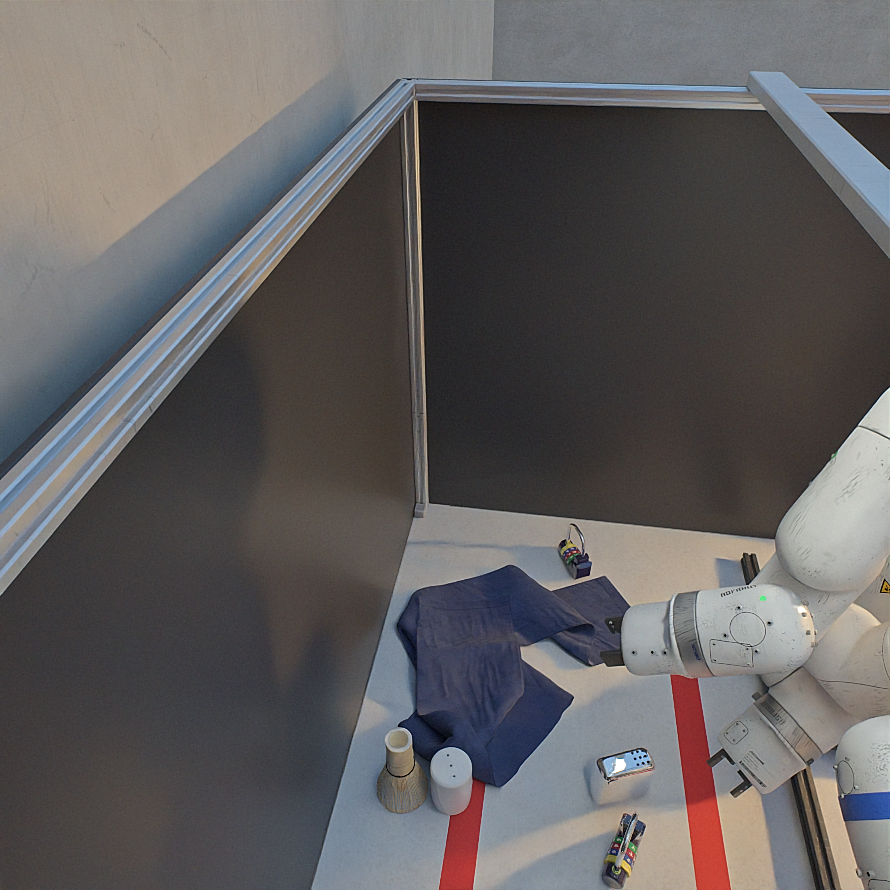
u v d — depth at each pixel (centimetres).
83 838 34.8
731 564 115.3
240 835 55.7
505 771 88.1
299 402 60.2
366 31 90.6
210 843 50.1
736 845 81.3
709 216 89.7
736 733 77.6
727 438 109.1
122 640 36.6
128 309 42.2
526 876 79.0
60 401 36.7
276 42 61.6
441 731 88.3
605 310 99.6
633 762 82.5
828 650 67.3
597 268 96.1
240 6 54.0
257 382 50.9
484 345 106.1
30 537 26.4
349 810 84.8
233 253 44.1
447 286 101.3
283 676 62.5
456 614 107.2
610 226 92.4
